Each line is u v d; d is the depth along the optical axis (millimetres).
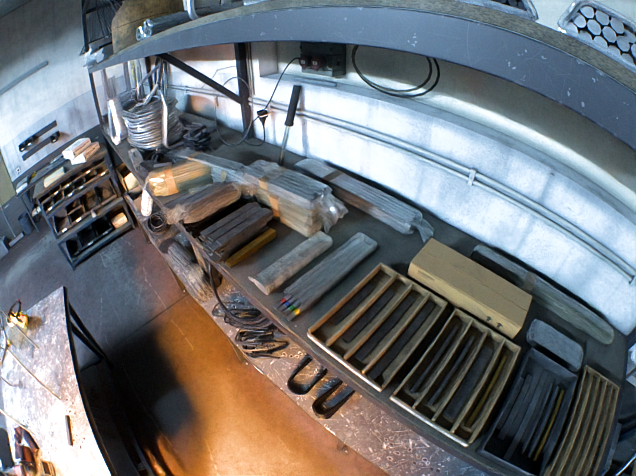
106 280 2618
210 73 2028
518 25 154
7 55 1581
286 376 1561
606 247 720
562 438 498
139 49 726
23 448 516
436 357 805
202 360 2058
